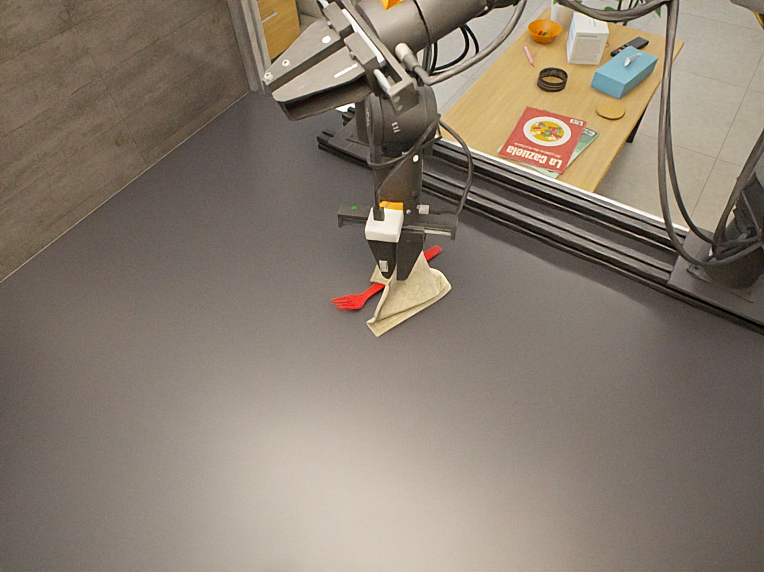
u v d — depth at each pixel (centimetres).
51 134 79.9
